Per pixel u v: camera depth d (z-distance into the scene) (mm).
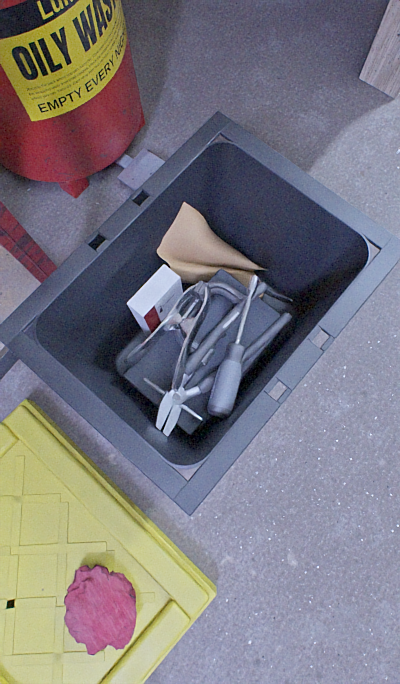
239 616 576
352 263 501
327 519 605
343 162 746
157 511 609
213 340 521
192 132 763
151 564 548
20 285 629
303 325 545
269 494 614
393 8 656
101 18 502
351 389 650
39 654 538
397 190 732
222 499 612
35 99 526
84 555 567
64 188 721
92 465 603
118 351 655
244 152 498
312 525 603
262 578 587
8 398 649
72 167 655
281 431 635
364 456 626
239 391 625
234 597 582
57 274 460
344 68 795
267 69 796
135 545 554
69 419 641
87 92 553
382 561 591
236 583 586
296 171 489
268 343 557
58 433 606
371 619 574
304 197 485
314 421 638
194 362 515
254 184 528
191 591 540
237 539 599
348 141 757
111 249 476
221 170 539
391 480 617
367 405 644
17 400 648
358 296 452
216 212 610
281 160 493
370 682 556
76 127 589
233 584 585
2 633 545
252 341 555
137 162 707
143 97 782
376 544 597
